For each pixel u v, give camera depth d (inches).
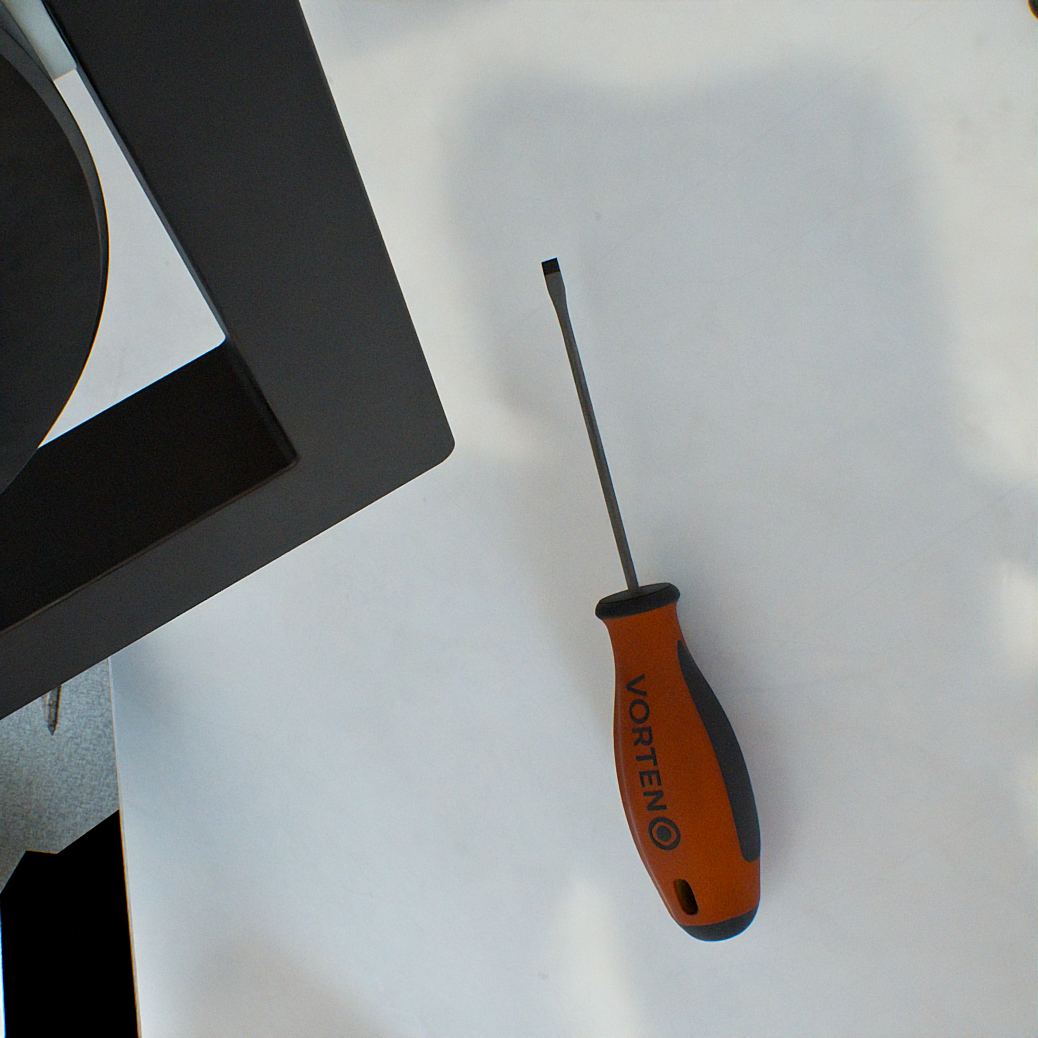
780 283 12.49
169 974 17.97
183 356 16.03
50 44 3.35
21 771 17.24
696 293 12.89
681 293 12.96
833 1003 13.46
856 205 12.04
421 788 15.44
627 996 14.60
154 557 5.01
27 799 16.99
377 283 4.49
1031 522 11.79
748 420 12.86
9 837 17.06
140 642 17.17
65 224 3.48
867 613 12.63
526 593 14.35
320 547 15.54
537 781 14.68
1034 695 12.03
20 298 3.59
